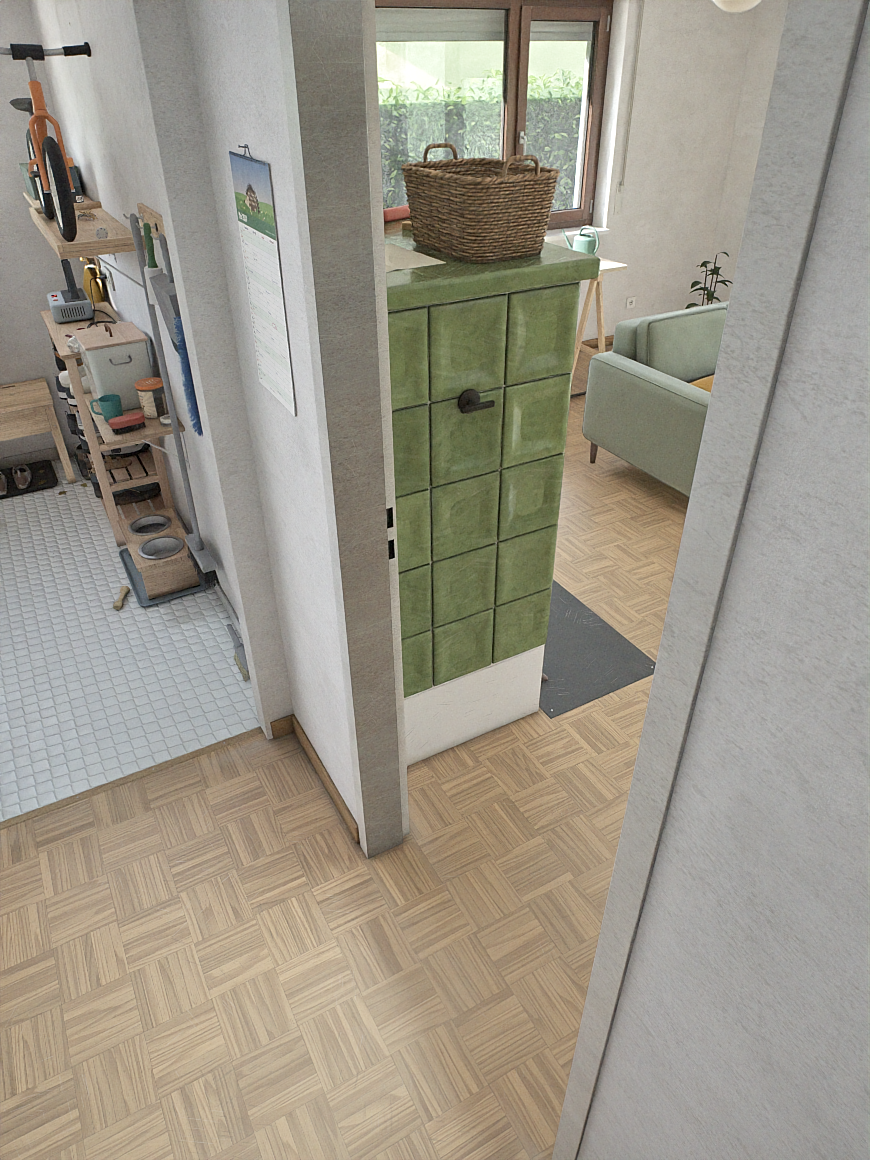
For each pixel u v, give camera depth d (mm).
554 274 1732
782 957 714
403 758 2020
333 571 1629
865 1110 672
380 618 1704
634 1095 1078
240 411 1910
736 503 601
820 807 621
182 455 2740
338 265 1264
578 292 1813
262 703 2425
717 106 5277
